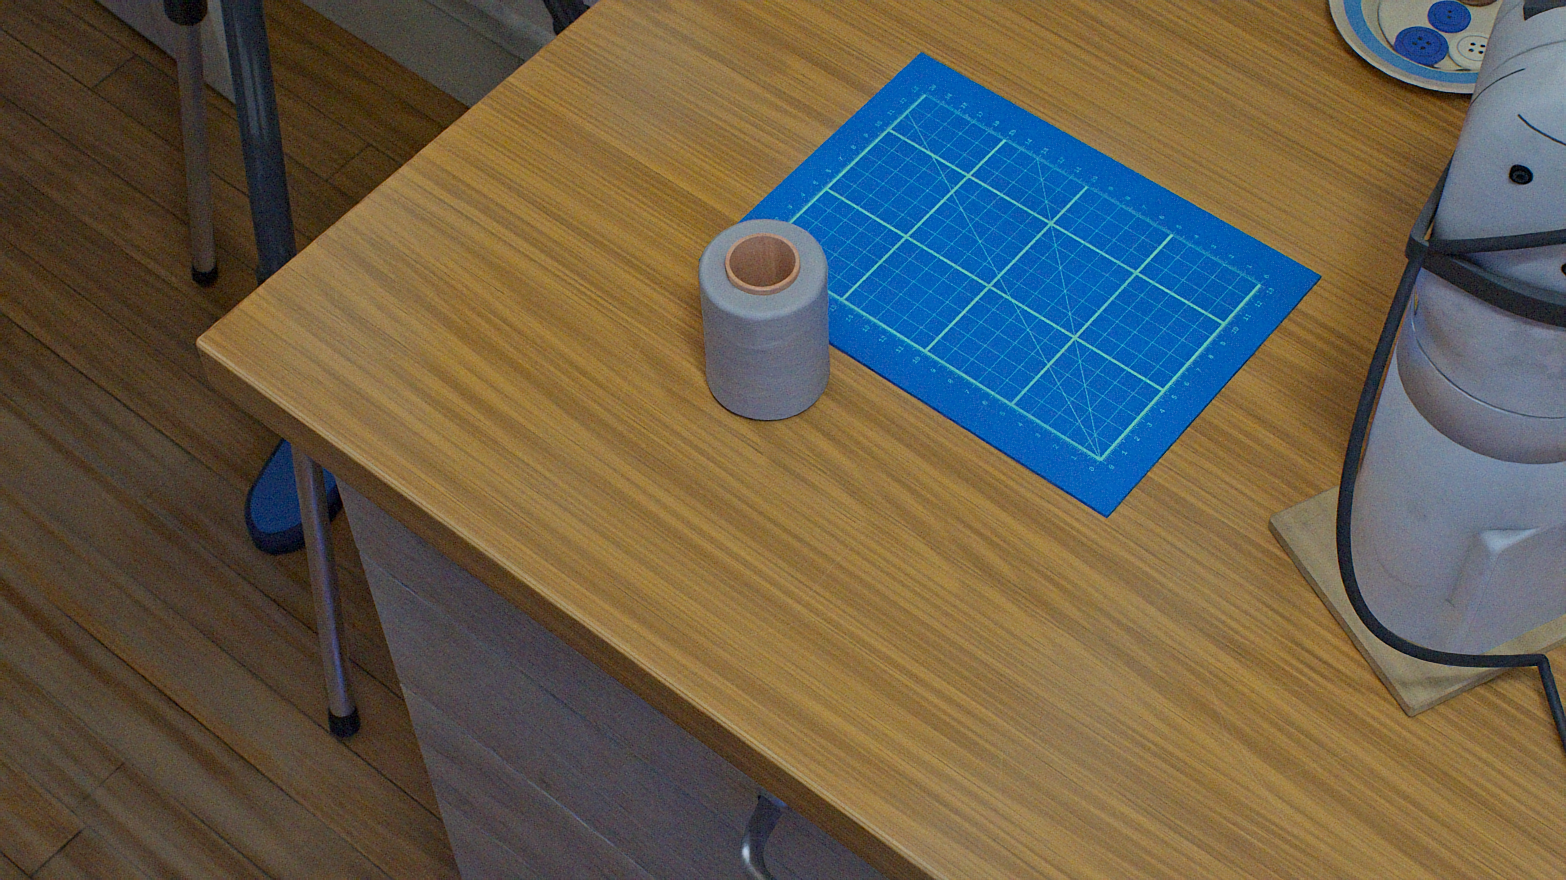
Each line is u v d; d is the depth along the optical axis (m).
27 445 2.067
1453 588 1.003
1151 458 1.112
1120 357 1.146
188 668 1.937
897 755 1.033
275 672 1.932
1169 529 1.093
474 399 1.148
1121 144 1.225
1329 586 1.062
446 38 2.210
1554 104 0.787
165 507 2.026
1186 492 1.104
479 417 1.142
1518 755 1.023
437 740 1.510
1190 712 1.040
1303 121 1.229
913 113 1.238
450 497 1.117
